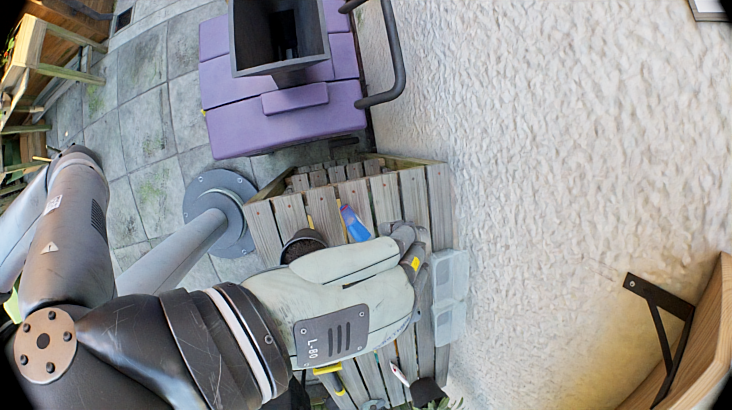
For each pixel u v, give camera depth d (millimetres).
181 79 892
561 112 219
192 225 743
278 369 65
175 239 602
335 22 441
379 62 802
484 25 288
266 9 287
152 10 669
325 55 235
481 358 513
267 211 393
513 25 235
